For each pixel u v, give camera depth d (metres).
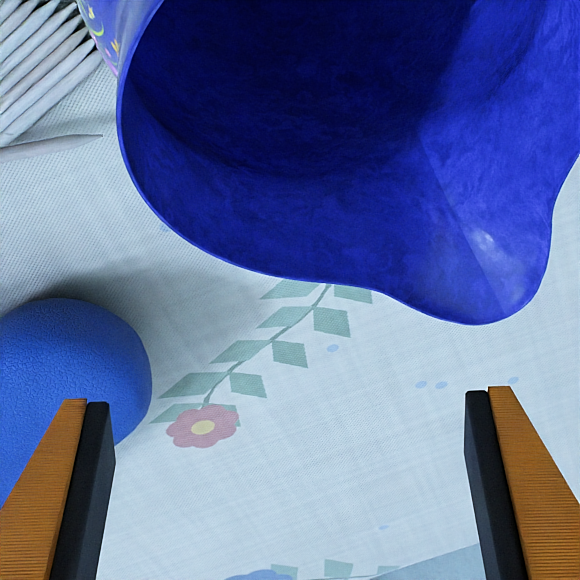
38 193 0.432
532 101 0.291
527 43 0.296
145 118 0.280
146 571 0.616
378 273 0.300
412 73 0.330
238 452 0.562
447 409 0.572
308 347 0.520
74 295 0.471
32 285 0.462
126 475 0.557
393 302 0.512
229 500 0.585
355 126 0.326
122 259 0.462
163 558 0.611
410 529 0.639
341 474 0.589
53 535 0.110
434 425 0.577
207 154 0.301
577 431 0.605
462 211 0.309
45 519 0.112
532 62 0.291
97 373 0.445
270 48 0.344
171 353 0.505
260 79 0.338
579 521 0.109
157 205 0.273
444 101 0.318
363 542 0.638
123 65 0.244
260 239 0.293
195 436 0.547
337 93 0.335
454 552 0.770
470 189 0.307
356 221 0.303
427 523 0.638
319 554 0.637
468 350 0.545
